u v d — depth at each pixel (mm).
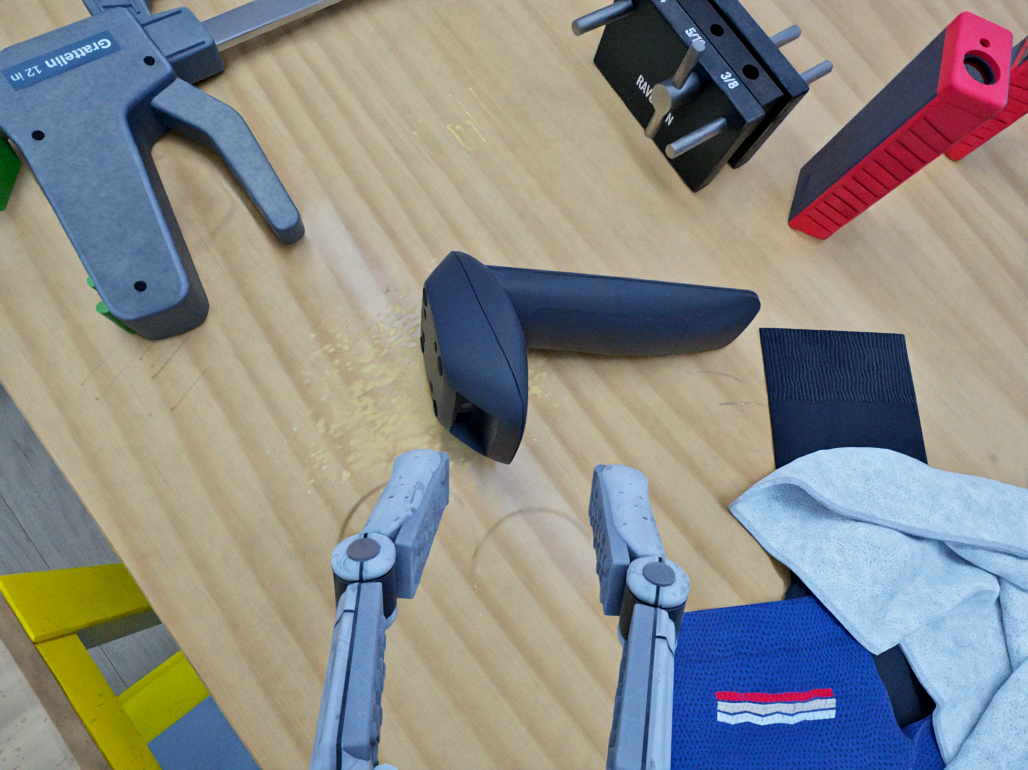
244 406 270
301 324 285
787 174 364
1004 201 391
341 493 267
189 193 292
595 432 297
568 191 332
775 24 397
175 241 258
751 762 261
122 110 266
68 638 233
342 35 333
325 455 270
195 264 283
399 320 294
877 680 274
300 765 237
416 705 250
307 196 303
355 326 289
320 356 282
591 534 283
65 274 271
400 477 132
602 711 262
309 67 324
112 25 275
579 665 266
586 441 295
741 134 296
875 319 346
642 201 339
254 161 277
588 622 271
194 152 298
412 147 322
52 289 269
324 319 287
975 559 294
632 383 308
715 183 352
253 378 274
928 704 286
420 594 262
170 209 279
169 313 250
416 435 280
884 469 301
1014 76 335
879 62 405
